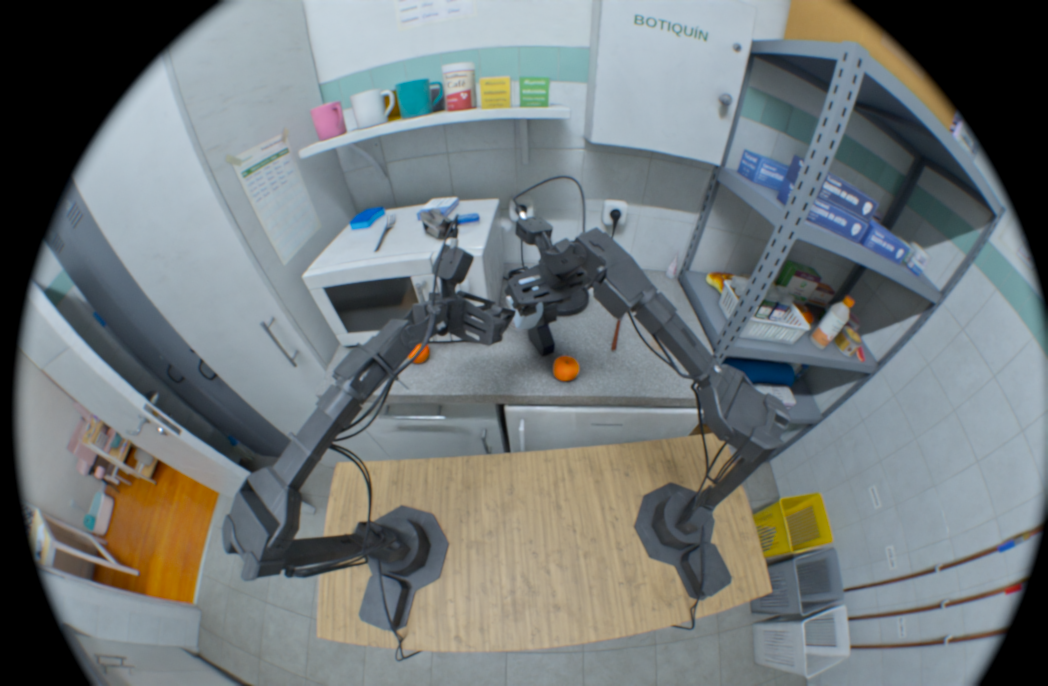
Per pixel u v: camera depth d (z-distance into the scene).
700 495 0.588
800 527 1.175
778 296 0.782
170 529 1.211
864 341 0.881
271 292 0.538
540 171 0.762
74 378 0.311
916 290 0.474
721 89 0.404
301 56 0.323
